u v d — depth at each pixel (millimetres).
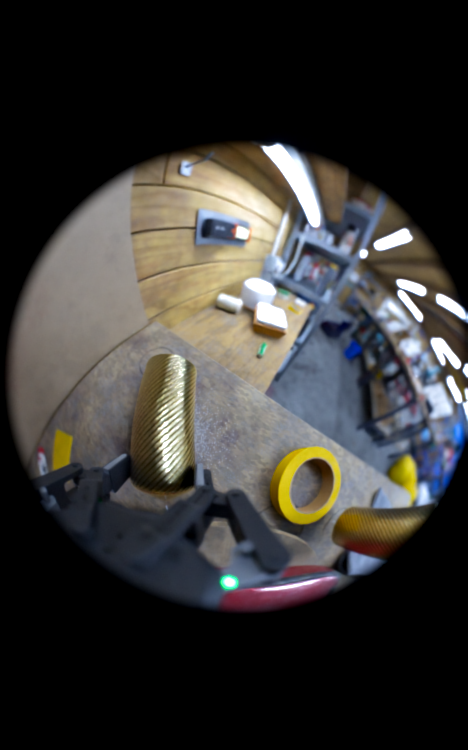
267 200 183
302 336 964
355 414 1276
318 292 613
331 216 200
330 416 1194
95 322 128
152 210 73
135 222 73
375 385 1262
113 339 180
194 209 120
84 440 97
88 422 113
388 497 101
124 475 68
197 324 341
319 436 180
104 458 99
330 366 1646
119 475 61
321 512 93
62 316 65
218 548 61
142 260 140
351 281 2958
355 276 2690
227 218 184
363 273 2445
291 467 127
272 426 178
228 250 286
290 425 184
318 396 1305
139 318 211
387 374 1529
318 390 1351
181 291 271
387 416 779
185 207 105
